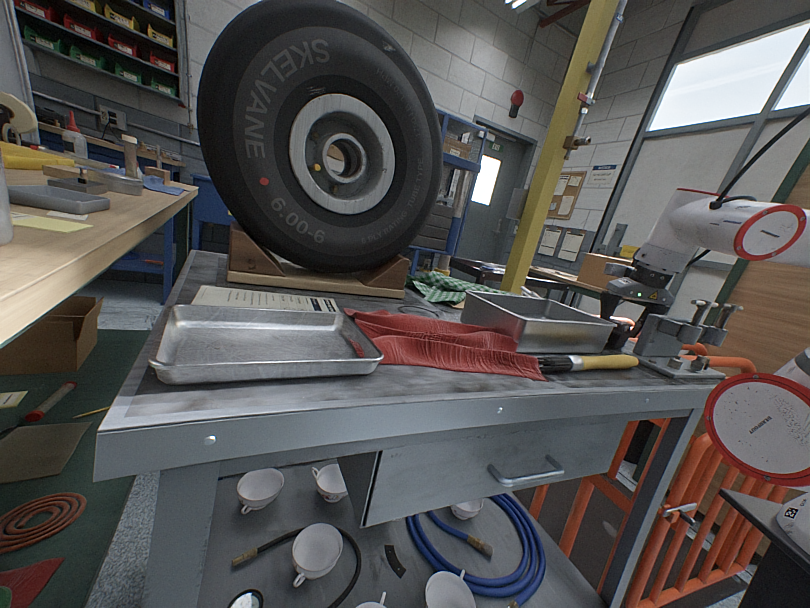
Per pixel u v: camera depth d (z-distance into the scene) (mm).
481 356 498
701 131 2890
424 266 3498
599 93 3595
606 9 1082
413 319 558
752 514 532
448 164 1207
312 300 619
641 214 3183
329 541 832
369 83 606
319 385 351
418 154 677
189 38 2501
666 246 678
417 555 878
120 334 1559
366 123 628
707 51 2903
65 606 674
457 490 507
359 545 869
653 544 981
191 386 308
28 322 258
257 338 419
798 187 1388
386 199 687
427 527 957
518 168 4157
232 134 547
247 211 590
